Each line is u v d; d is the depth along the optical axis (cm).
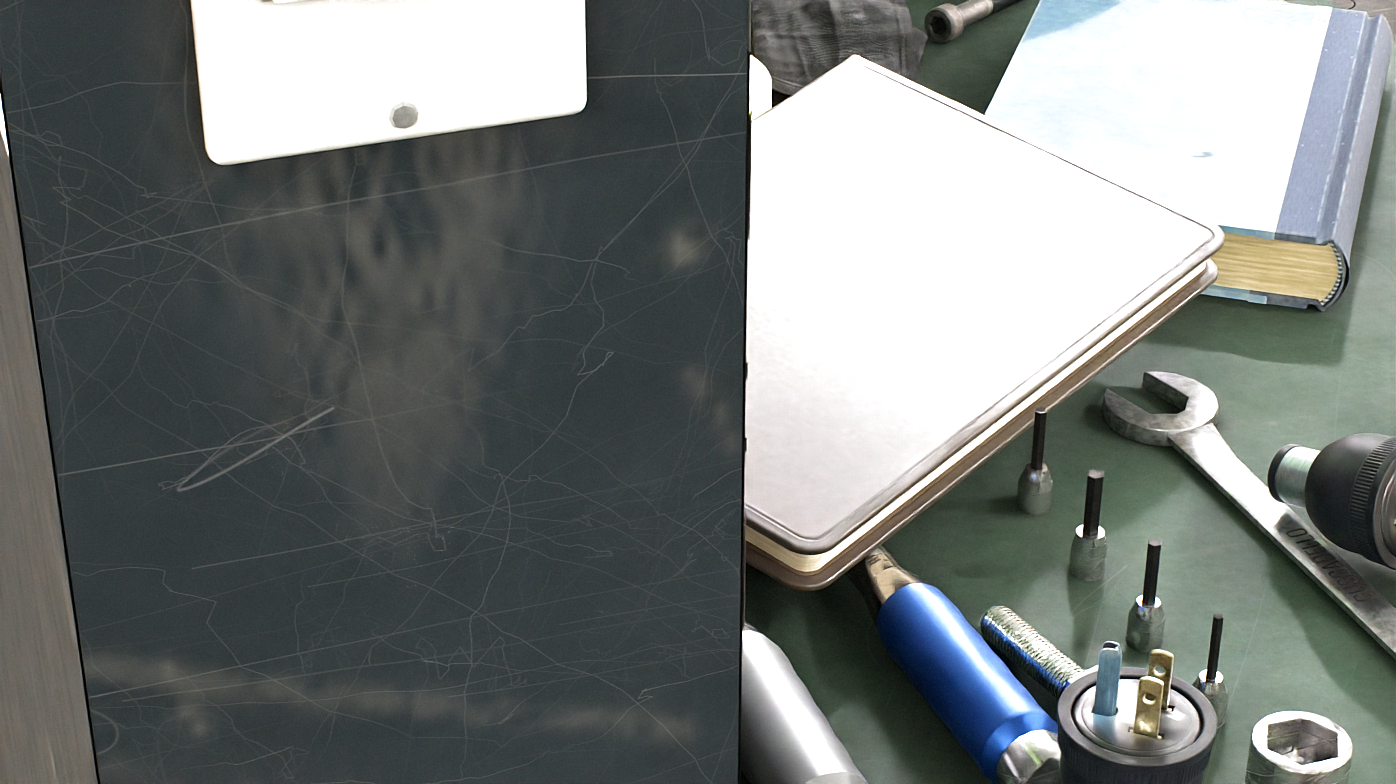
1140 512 91.2
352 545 55.9
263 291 52.3
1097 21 118.1
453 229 53.0
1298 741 77.6
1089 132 108.8
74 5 48.3
